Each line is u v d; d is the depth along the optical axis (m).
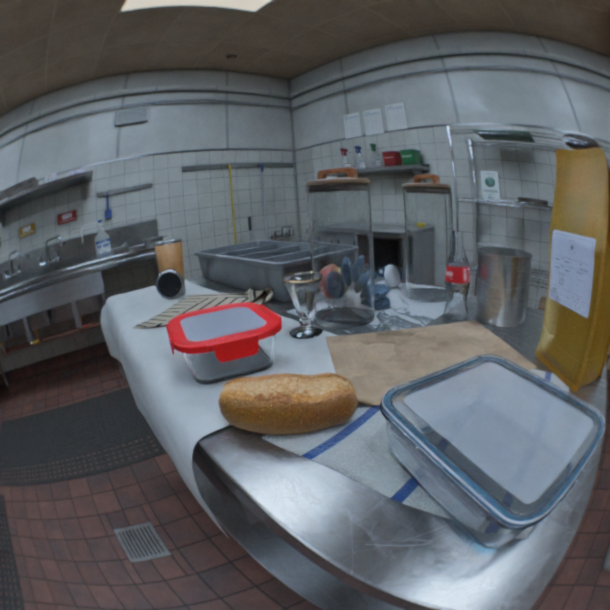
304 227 3.817
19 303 1.404
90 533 0.653
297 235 3.881
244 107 3.047
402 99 2.344
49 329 2.119
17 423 1.212
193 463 1.023
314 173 3.463
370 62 2.407
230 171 3.078
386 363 0.448
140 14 0.982
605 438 0.775
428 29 1.657
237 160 3.167
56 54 0.795
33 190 1.509
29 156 1.567
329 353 0.500
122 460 1.260
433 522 0.175
